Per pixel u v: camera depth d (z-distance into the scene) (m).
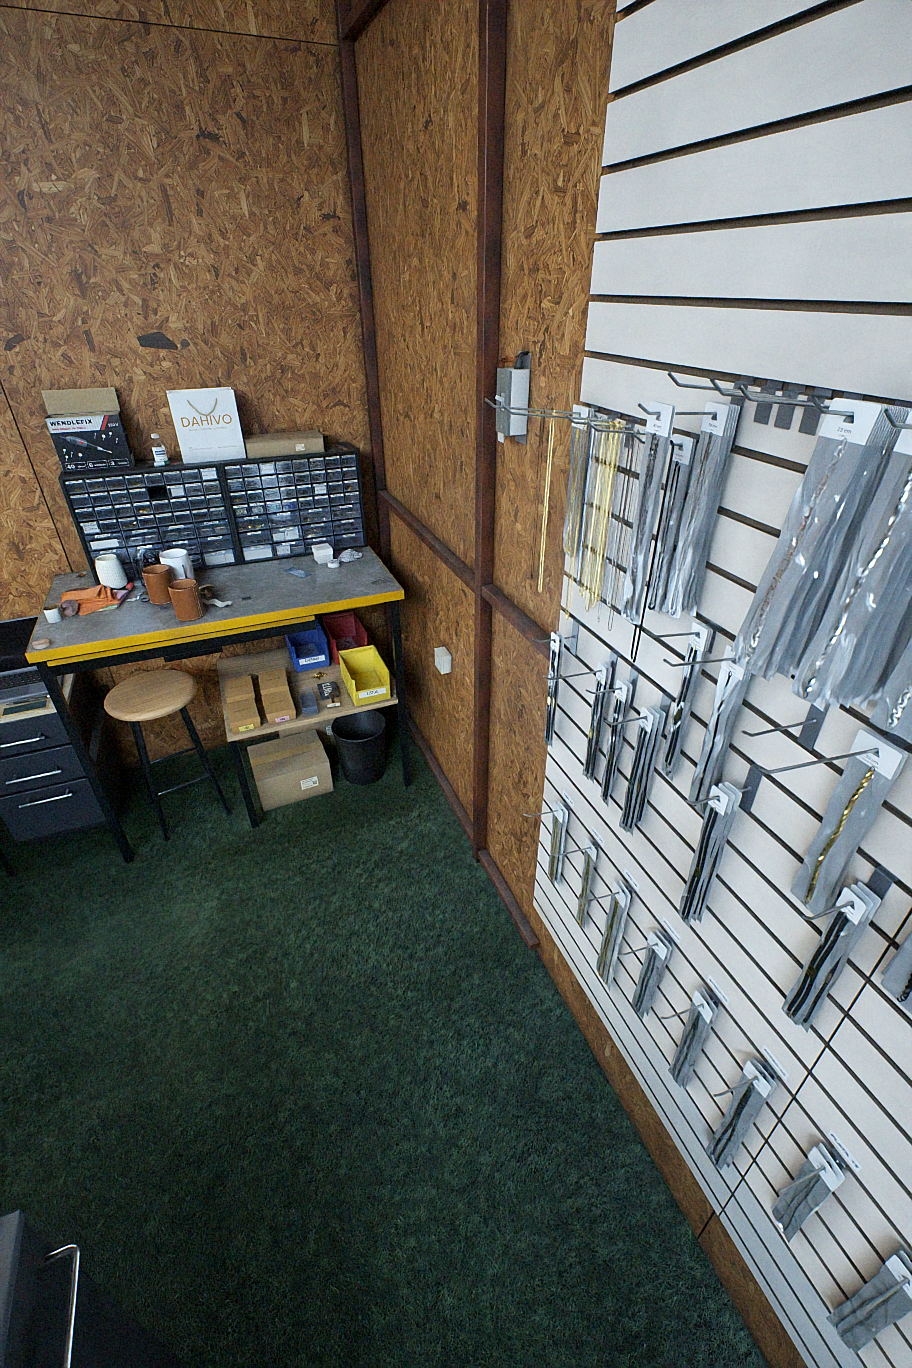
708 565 0.893
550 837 1.616
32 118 1.690
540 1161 1.545
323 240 2.074
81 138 1.743
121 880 2.270
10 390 1.966
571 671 1.318
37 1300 0.751
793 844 0.839
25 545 2.200
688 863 1.072
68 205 1.802
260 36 1.777
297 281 2.105
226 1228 1.438
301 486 2.299
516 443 1.415
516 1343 1.277
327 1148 1.570
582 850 1.467
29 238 1.807
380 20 1.619
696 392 0.829
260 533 2.461
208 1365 1.256
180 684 2.288
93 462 2.050
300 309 2.149
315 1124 1.610
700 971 1.108
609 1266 1.380
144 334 2.022
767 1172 1.049
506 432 1.340
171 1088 1.683
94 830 2.480
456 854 2.365
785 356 0.696
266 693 2.415
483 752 2.040
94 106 1.722
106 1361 0.887
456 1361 1.258
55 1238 1.424
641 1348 1.274
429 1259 1.388
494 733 1.961
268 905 2.176
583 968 1.596
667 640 0.997
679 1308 1.324
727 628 0.868
